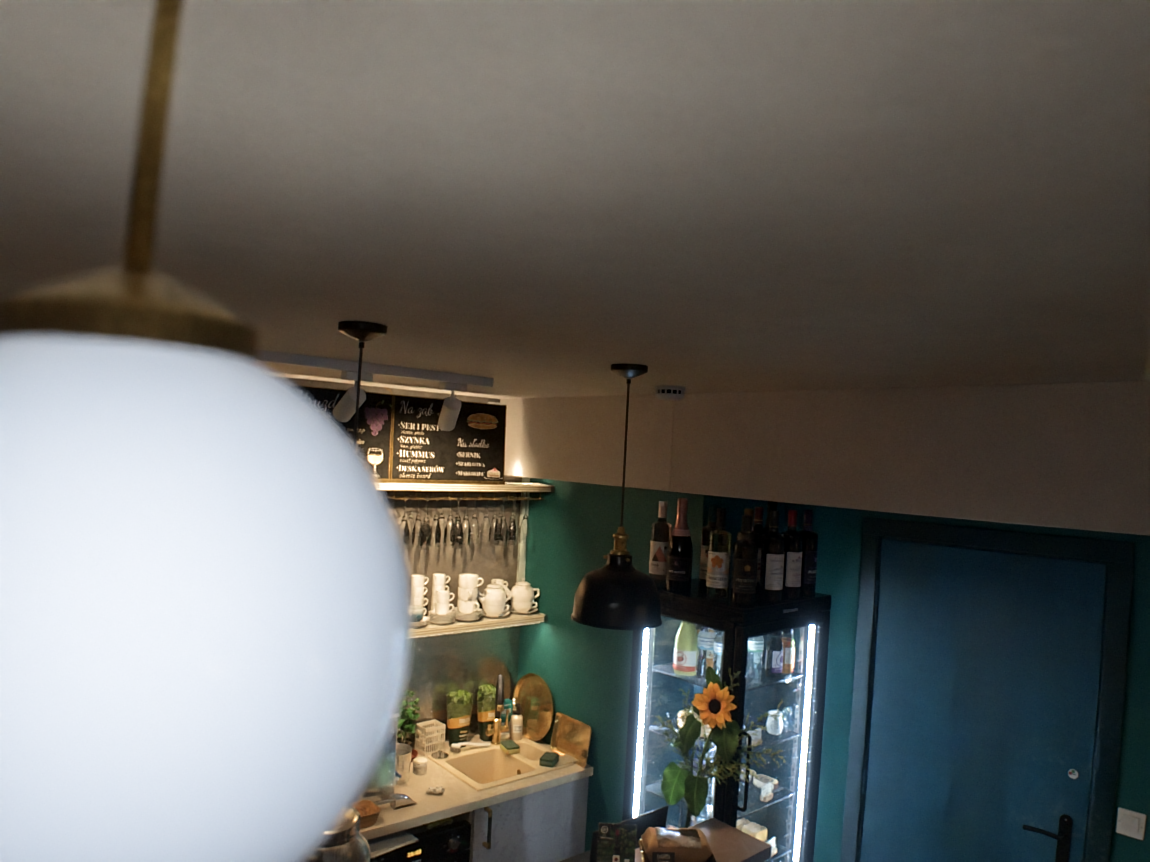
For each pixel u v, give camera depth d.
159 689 0.211
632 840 2.006
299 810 0.252
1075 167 0.562
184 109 0.551
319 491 0.272
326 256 1.002
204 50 0.462
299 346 2.028
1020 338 1.311
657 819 2.312
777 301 1.137
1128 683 2.323
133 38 0.447
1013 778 2.569
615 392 3.024
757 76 0.467
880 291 1.028
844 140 0.552
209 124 0.579
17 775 0.193
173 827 0.216
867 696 3.010
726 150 0.587
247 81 0.504
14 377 0.237
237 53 0.466
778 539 2.501
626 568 2.021
